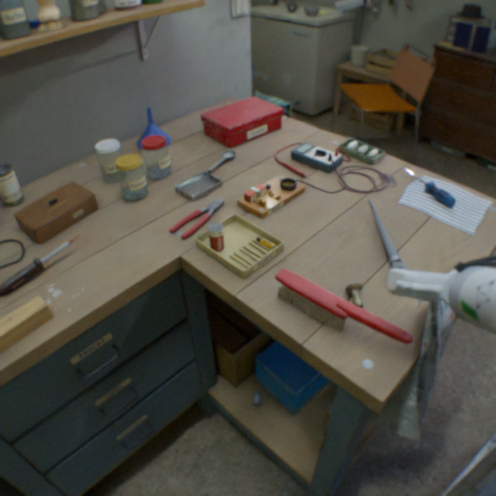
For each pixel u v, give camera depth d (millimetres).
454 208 1053
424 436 1445
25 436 875
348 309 720
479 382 1601
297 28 3195
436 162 2982
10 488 1040
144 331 1025
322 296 753
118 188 1164
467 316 501
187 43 1398
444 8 2841
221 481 1355
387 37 3295
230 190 1137
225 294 868
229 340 1486
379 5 3193
